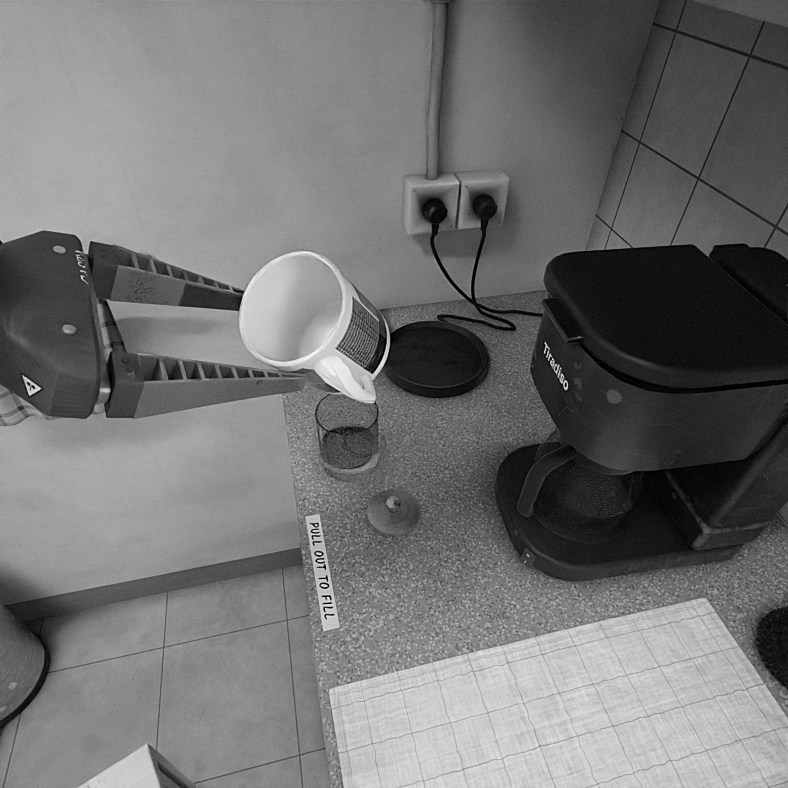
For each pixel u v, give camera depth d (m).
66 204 0.777
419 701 0.532
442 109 0.810
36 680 1.337
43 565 1.330
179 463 1.197
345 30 0.712
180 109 0.729
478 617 0.596
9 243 0.267
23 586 1.369
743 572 0.644
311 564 0.637
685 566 0.648
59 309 0.251
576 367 0.462
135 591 1.504
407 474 0.738
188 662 1.408
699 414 0.430
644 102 0.835
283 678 1.385
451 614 0.598
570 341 0.440
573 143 0.897
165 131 0.743
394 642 0.574
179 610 1.507
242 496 1.329
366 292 1.003
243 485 1.301
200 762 1.249
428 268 0.999
